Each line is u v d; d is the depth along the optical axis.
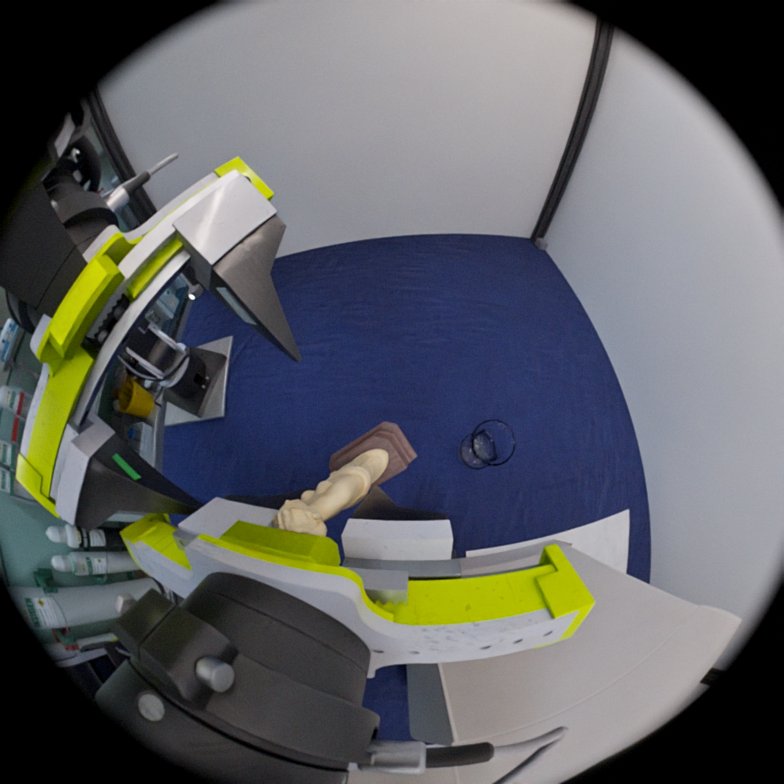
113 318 0.057
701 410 0.208
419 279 0.536
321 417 0.425
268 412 0.429
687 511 0.214
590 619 0.112
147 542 0.059
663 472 0.302
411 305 0.507
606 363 0.458
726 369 0.142
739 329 0.099
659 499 0.302
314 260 0.572
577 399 0.428
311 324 0.495
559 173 0.375
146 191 0.236
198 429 0.417
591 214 0.369
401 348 0.470
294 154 0.329
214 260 0.070
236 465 0.393
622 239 0.314
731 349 0.125
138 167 0.168
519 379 0.445
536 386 0.439
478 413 0.423
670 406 0.289
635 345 0.371
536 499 0.366
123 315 0.056
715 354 0.164
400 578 0.058
